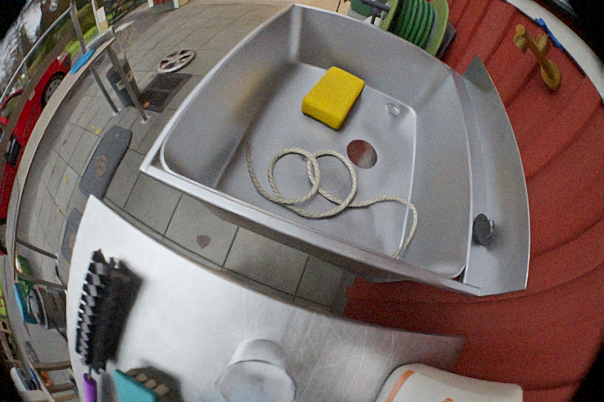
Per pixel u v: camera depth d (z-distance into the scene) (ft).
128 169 3.692
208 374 0.549
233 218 1.135
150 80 4.522
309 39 1.616
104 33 1.575
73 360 0.341
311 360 0.610
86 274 0.443
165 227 3.462
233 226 3.611
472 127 1.048
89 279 0.449
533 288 0.367
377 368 0.609
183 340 0.580
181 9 6.332
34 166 3.117
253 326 0.631
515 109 0.674
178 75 4.597
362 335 0.650
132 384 0.357
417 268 0.737
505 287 0.548
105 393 0.346
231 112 1.275
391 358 0.624
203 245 3.449
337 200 1.448
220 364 0.571
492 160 0.877
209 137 1.147
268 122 1.625
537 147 0.475
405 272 0.725
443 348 0.637
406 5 1.284
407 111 1.852
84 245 0.607
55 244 2.769
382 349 0.635
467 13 1.003
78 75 1.482
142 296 0.604
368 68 1.695
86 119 3.987
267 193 1.411
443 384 0.339
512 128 0.728
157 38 5.321
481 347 0.548
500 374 0.303
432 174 1.330
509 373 0.249
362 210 1.485
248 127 1.593
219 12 6.000
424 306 1.226
